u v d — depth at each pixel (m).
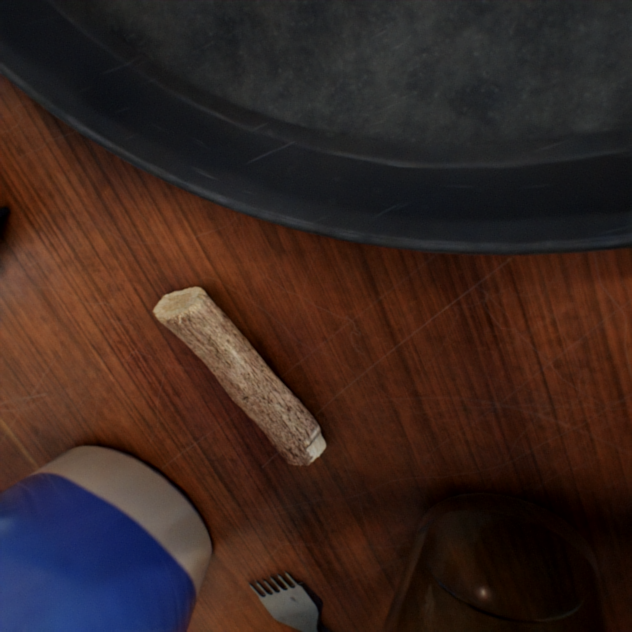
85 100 0.139
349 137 0.135
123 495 0.228
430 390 0.170
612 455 0.157
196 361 0.204
